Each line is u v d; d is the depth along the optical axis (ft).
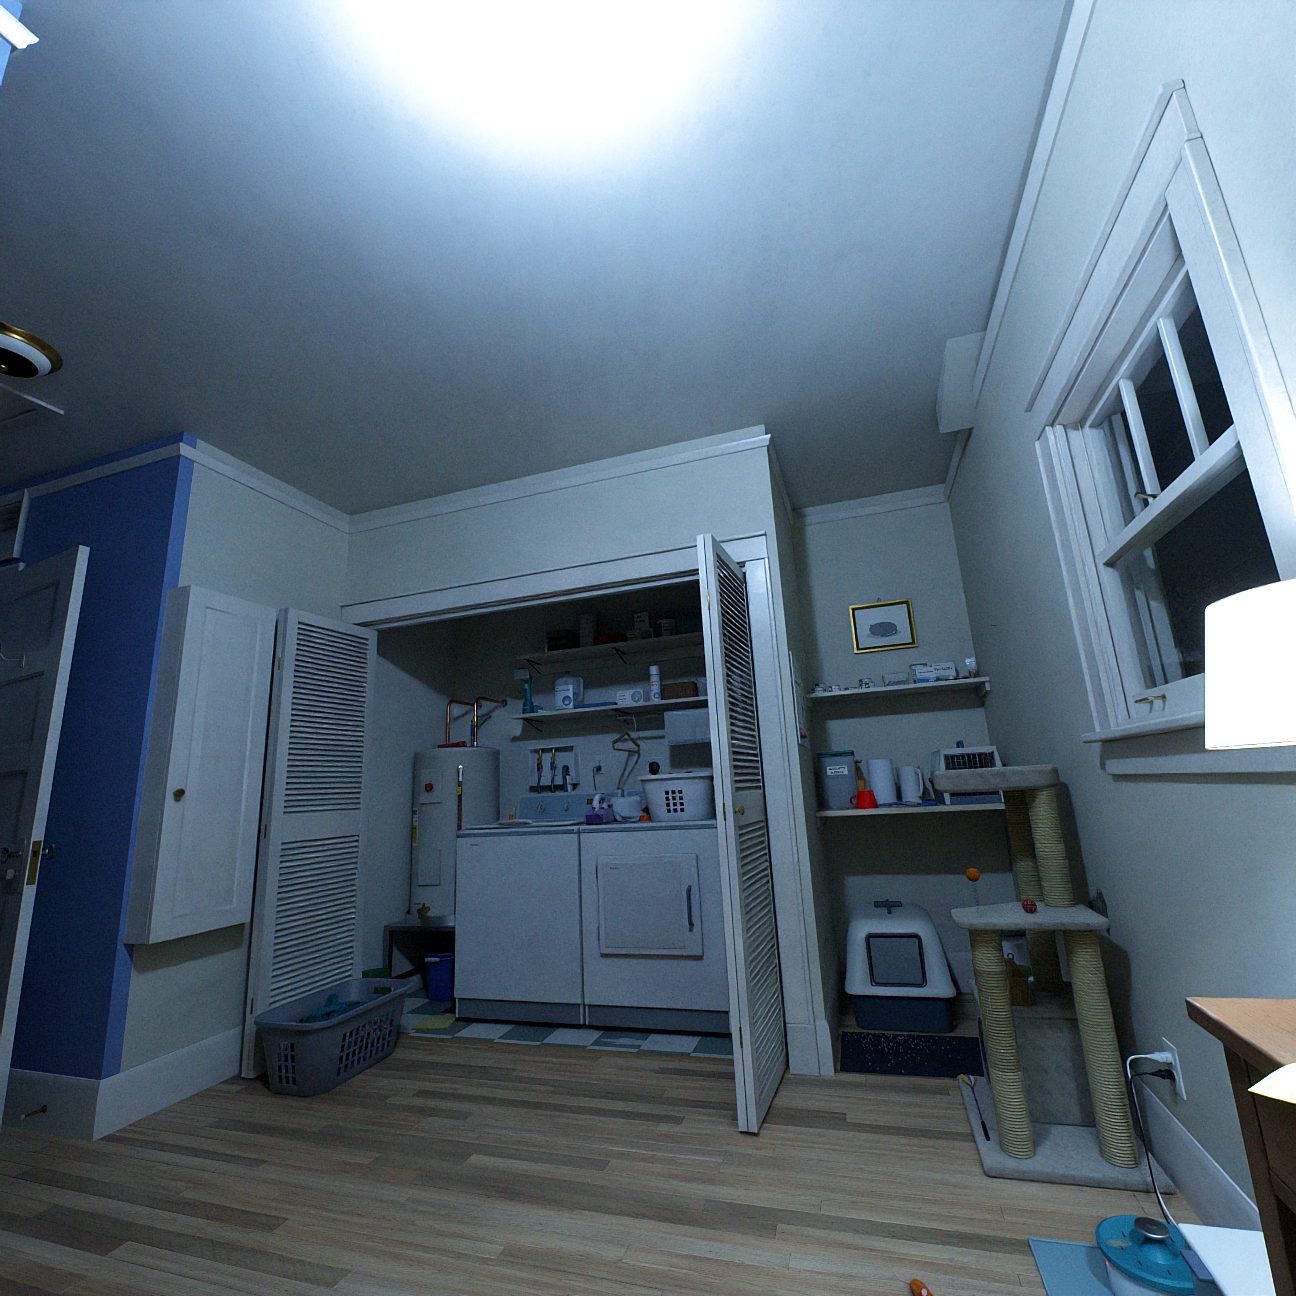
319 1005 8.964
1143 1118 5.661
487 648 14.201
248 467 9.817
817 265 6.645
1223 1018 2.098
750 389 8.690
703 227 6.115
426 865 11.290
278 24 4.305
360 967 9.964
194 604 8.281
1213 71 3.108
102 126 4.870
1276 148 2.775
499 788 12.517
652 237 6.195
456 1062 8.488
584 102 4.932
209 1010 8.247
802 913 7.930
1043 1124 6.004
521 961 9.795
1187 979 4.618
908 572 11.714
